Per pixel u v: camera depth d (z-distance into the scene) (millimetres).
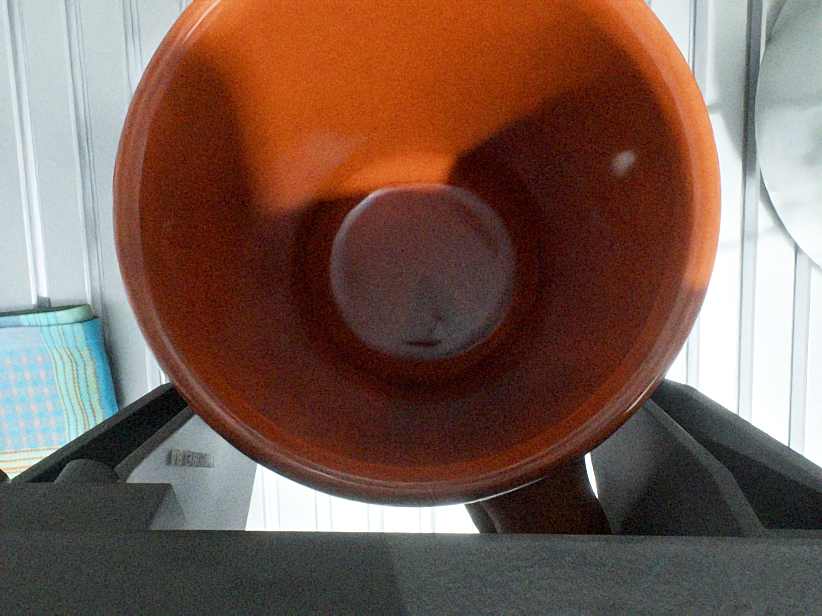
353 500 65
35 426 309
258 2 70
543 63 86
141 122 66
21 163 309
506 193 149
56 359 301
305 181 126
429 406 112
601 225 96
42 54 303
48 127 306
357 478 65
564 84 86
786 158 278
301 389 91
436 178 155
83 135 314
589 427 64
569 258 116
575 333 95
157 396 82
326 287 154
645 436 72
